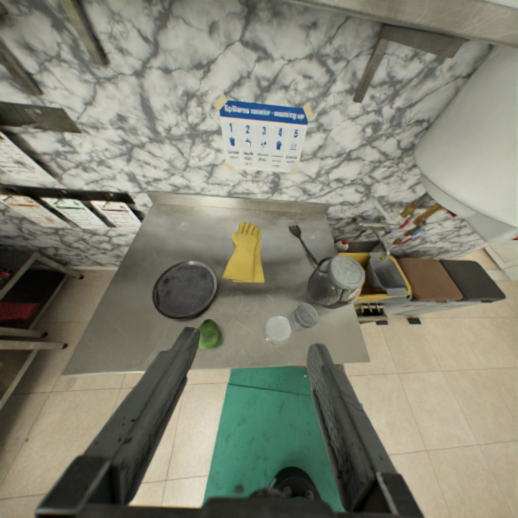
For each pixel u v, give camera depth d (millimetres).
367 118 523
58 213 831
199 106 486
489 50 409
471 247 1240
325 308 580
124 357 444
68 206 752
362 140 578
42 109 477
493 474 1033
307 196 783
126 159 611
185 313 511
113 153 592
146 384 78
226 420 513
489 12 192
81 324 1220
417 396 1210
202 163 632
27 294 1183
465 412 1190
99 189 718
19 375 904
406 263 1100
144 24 363
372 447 71
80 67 414
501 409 1224
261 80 443
